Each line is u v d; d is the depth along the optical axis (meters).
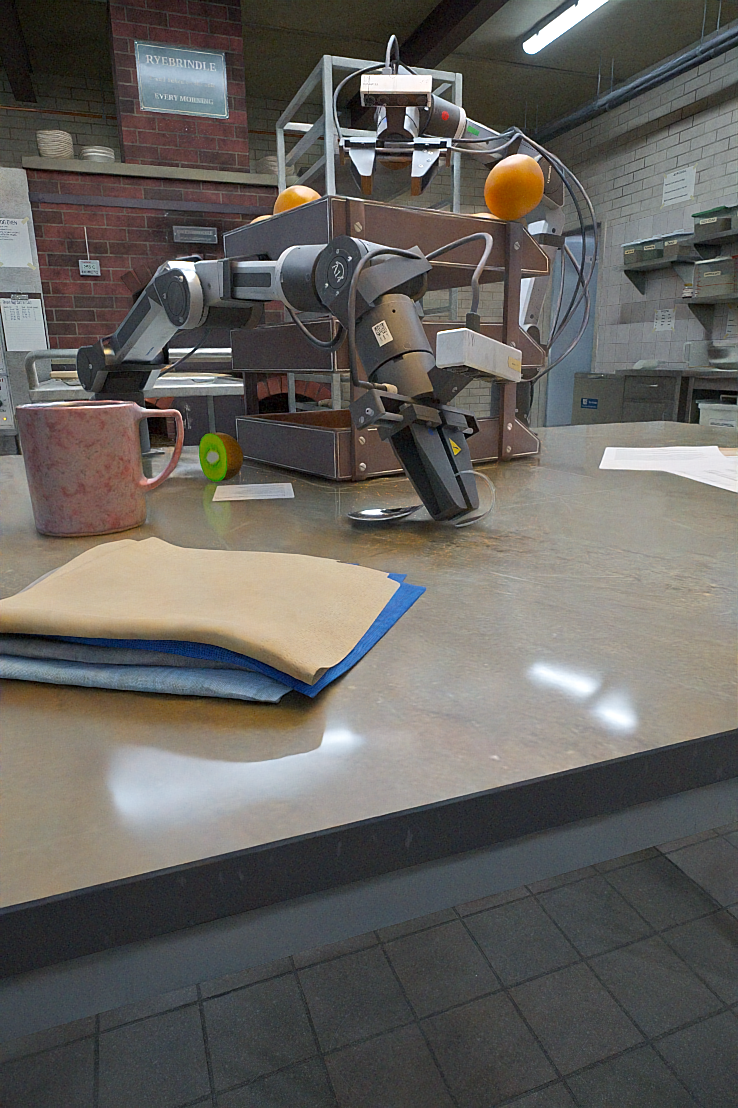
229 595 0.348
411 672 0.298
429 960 1.142
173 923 0.190
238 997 1.081
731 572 0.429
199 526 0.568
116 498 0.545
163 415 0.567
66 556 0.485
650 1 4.091
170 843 0.195
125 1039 1.016
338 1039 1.012
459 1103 0.923
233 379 2.380
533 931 1.197
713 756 0.250
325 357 0.733
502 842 0.239
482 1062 0.976
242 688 0.272
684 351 4.689
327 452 0.762
